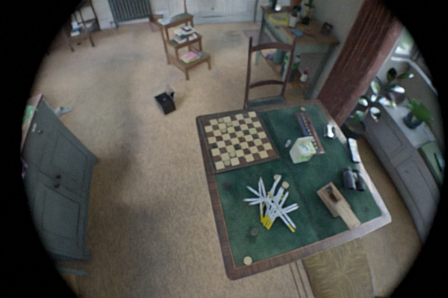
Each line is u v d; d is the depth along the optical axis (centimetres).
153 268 126.8
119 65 249.1
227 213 81.2
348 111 169.1
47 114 107.2
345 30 154.5
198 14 309.1
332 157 99.9
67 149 126.5
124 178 161.9
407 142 153.3
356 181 88.6
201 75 243.0
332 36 167.7
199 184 163.3
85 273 116.8
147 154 176.2
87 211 136.6
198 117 109.4
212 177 89.8
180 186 161.4
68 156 126.5
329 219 81.9
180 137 188.7
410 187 155.8
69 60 257.1
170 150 180.0
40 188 91.8
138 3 288.4
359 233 78.9
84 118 195.6
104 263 124.8
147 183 160.9
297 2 185.2
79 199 130.1
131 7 286.5
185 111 207.7
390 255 136.9
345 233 78.8
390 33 103.2
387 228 149.5
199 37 222.0
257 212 82.2
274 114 114.1
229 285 124.5
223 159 94.2
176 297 118.1
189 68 227.3
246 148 98.5
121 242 134.1
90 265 122.6
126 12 294.2
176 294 119.1
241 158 95.1
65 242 103.6
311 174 93.7
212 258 133.4
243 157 95.4
